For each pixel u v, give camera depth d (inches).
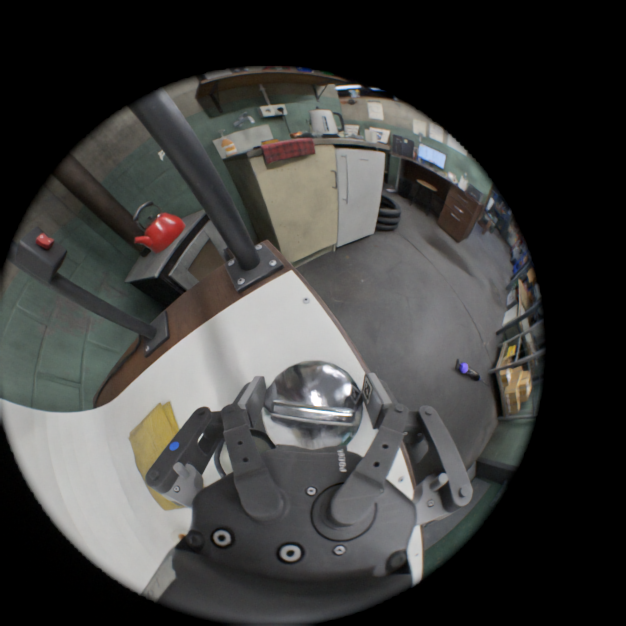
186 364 7.40
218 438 3.36
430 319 27.70
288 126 12.39
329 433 3.69
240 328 7.04
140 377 8.43
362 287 36.18
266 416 4.48
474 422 13.61
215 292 8.31
